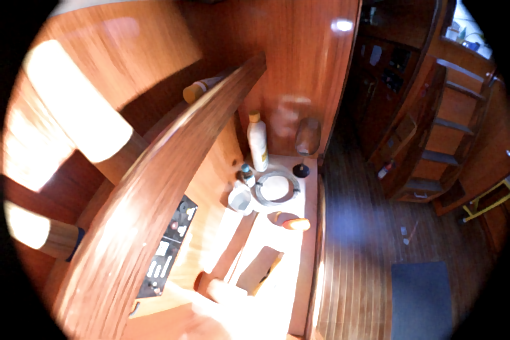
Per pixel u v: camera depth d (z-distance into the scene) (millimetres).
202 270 343
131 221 69
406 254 864
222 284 291
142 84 149
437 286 596
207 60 269
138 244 73
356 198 1303
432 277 660
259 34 277
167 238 219
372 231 1069
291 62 317
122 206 63
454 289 507
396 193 1101
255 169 561
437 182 946
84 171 98
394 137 1107
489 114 447
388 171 1174
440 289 569
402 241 943
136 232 72
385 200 1229
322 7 201
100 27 75
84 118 58
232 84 179
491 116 430
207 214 361
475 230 712
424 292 614
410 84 778
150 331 120
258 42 293
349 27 216
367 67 1452
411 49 665
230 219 452
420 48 579
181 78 214
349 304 745
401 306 618
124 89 127
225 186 455
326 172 1555
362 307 707
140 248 74
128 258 64
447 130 735
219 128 166
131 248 67
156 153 86
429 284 636
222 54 318
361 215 1184
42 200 57
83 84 53
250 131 422
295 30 254
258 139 429
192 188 292
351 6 182
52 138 65
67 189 81
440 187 907
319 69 312
